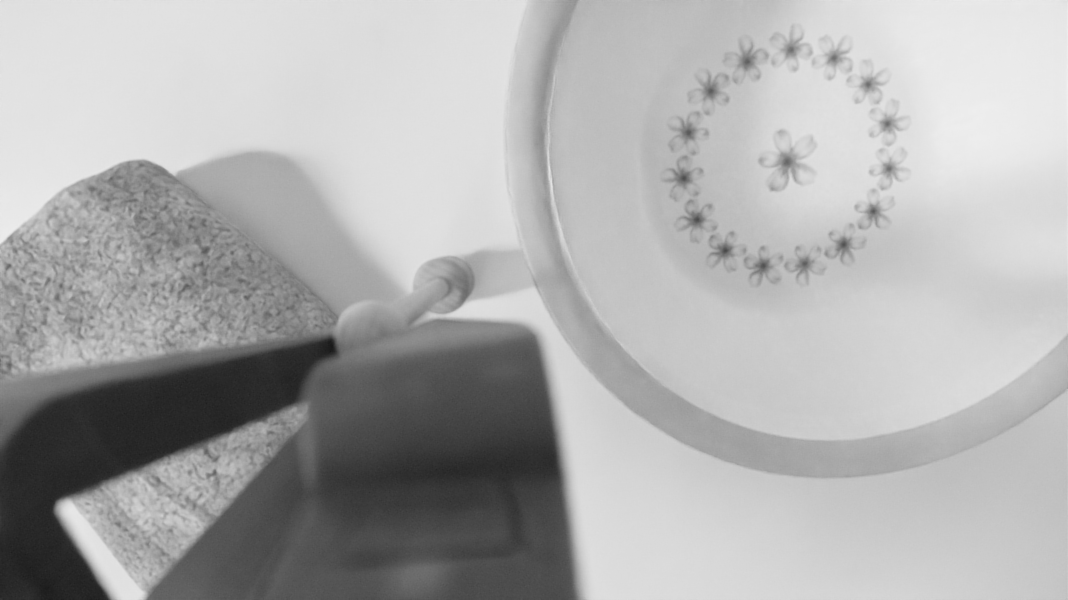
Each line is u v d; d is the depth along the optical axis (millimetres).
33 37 165
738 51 168
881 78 171
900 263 178
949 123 171
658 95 169
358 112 172
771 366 165
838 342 171
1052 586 212
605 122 152
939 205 175
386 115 173
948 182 173
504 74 172
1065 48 147
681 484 198
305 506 70
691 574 205
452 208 178
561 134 135
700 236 177
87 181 145
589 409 192
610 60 145
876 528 204
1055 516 206
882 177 176
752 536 203
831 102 171
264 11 166
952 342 159
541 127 130
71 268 144
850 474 148
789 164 174
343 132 173
